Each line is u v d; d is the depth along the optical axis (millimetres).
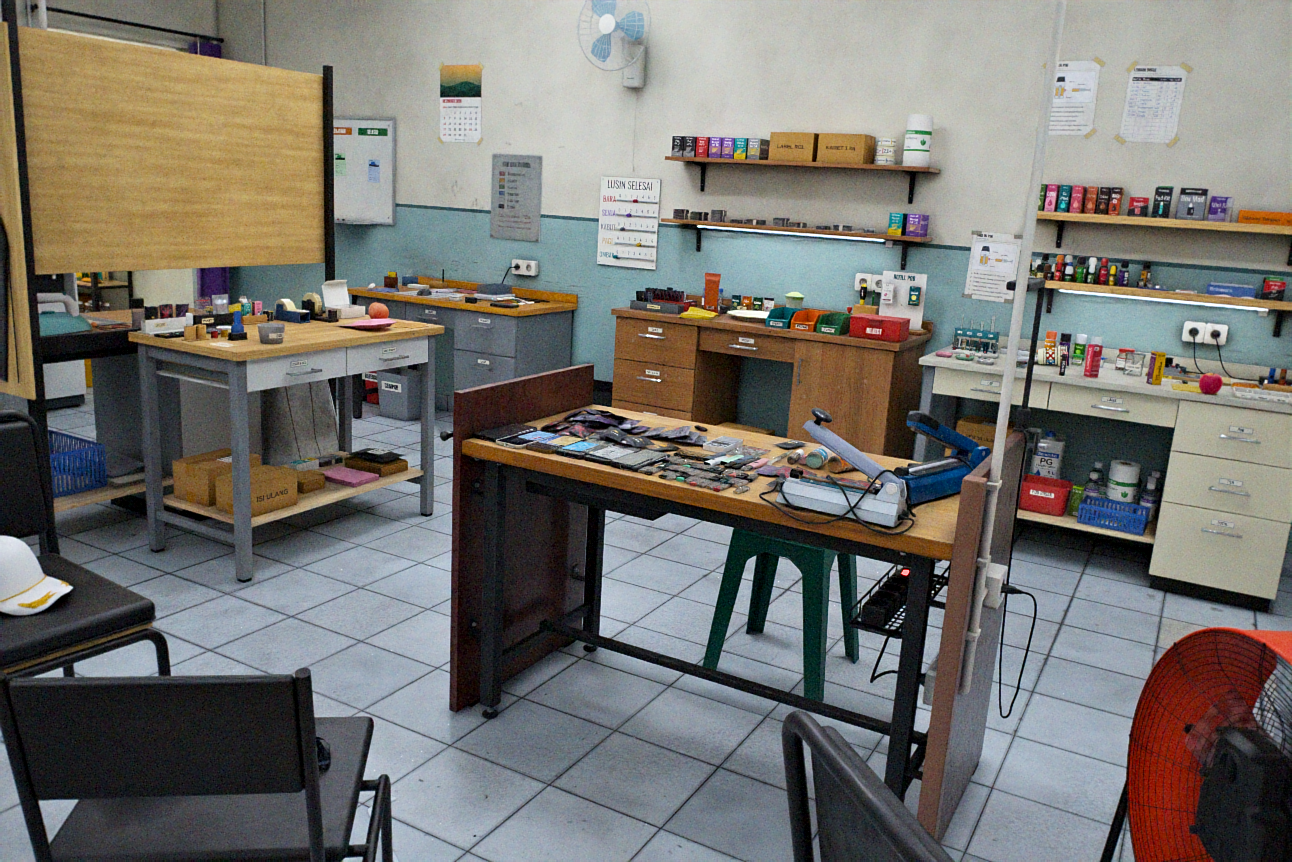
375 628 3150
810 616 2820
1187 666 1861
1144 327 4227
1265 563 3638
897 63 4536
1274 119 3883
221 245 3841
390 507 4314
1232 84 3931
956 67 4417
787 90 4804
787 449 2597
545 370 5453
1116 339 4288
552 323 5439
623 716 2712
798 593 3637
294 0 6228
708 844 2197
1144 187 4140
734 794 2387
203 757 1244
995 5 4298
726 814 2308
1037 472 4301
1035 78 4271
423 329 3966
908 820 991
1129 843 2286
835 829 1135
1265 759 1540
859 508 2025
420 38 5807
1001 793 2455
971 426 4344
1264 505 3609
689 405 4738
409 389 5810
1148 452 4301
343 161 6233
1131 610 3662
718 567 3845
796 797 1197
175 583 3396
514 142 5611
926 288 4642
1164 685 1825
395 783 2349
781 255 4959
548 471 2377
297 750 1261
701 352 4728
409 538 3956
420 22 5788
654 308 4812
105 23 5955
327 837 1423
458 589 2577
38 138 3190
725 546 4082
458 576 2569
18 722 1184
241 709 1218
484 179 5753
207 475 3544
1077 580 3934
